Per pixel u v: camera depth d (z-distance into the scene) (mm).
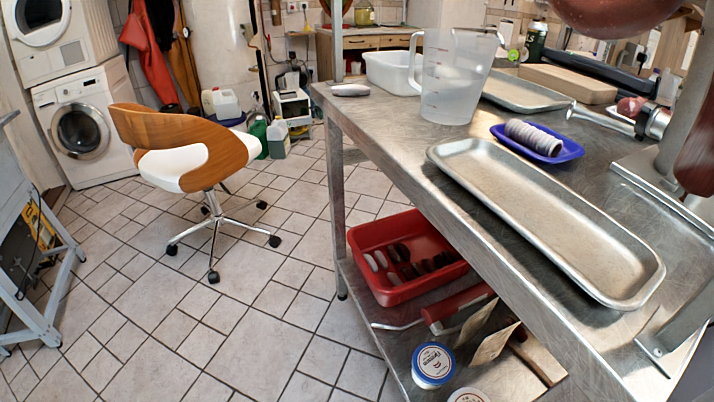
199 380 903
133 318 1076
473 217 289
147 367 915
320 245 1459
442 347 697
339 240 977
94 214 1630
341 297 1200
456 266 855
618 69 685
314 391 901
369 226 1010
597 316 191
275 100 2298
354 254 918
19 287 763
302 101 2431
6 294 697
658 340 162
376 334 804
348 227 1569
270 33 2548
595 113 498
